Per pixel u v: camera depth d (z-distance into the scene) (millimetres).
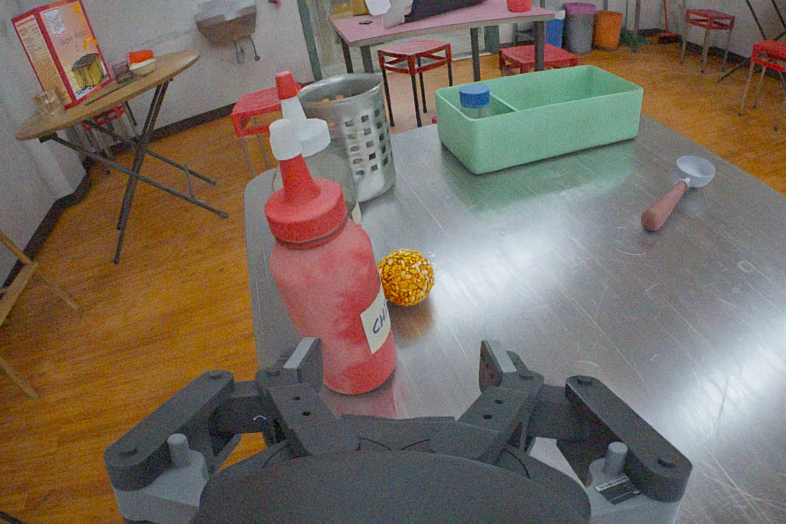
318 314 246
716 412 245
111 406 1185
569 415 125
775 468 203
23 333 1508
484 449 82
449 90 564
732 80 2671
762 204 405
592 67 591
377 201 502
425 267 352
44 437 1096
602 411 108
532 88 595
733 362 271
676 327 307
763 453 213
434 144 597
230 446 125
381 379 303
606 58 3185
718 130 2058
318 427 91
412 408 294
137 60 1616
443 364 320
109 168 2805
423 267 349
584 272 371
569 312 339
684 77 2751
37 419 1153
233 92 3067
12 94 1904
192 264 1716
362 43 1233
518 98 599
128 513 80
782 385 245
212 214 2006
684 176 434
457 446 84
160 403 1185
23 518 874
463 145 512
